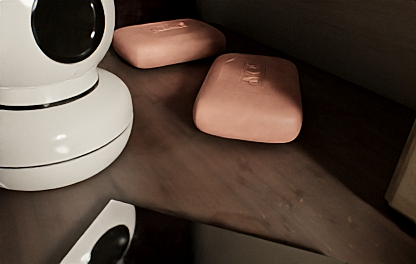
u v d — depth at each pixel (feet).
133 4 1.367
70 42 0.454
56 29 0.431
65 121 0.467
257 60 0.775
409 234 0.470
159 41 0.900
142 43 0.882
